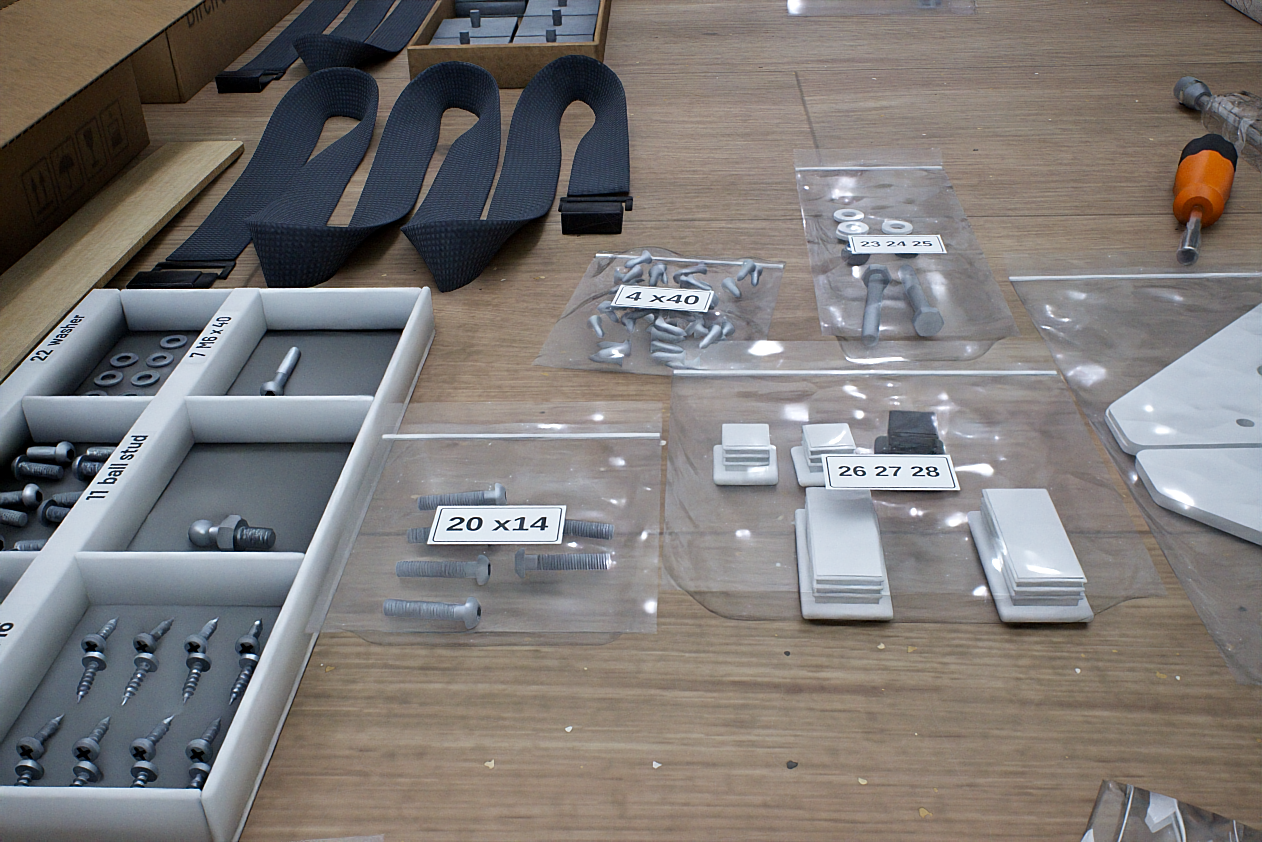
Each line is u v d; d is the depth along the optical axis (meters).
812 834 0.345
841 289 0.643
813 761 0.368
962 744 0.372
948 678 0.396
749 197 0.756
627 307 0.599
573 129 0.876
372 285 0.663
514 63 0.954
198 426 0.518
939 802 0.354
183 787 0.361
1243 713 0.380
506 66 0.955
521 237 0.713
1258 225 0.698
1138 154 0.801
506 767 0.369
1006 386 0.553
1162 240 0.684
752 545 0.459
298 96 0.888
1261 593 0.428
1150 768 0.362
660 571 0.447
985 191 0.754
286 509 0.480
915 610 0.425
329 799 0.361
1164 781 0.358
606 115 0.868
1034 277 0.604
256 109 0.938
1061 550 0.420
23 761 0.362
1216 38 1.032
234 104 0.950
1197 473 0.475
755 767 0.367
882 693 0.391
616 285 0.654
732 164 0.807
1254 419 0.480
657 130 0.869
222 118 0.921
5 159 0.685
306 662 0.408
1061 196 0.743
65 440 0.524
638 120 0.890
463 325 0.619
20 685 0.387
